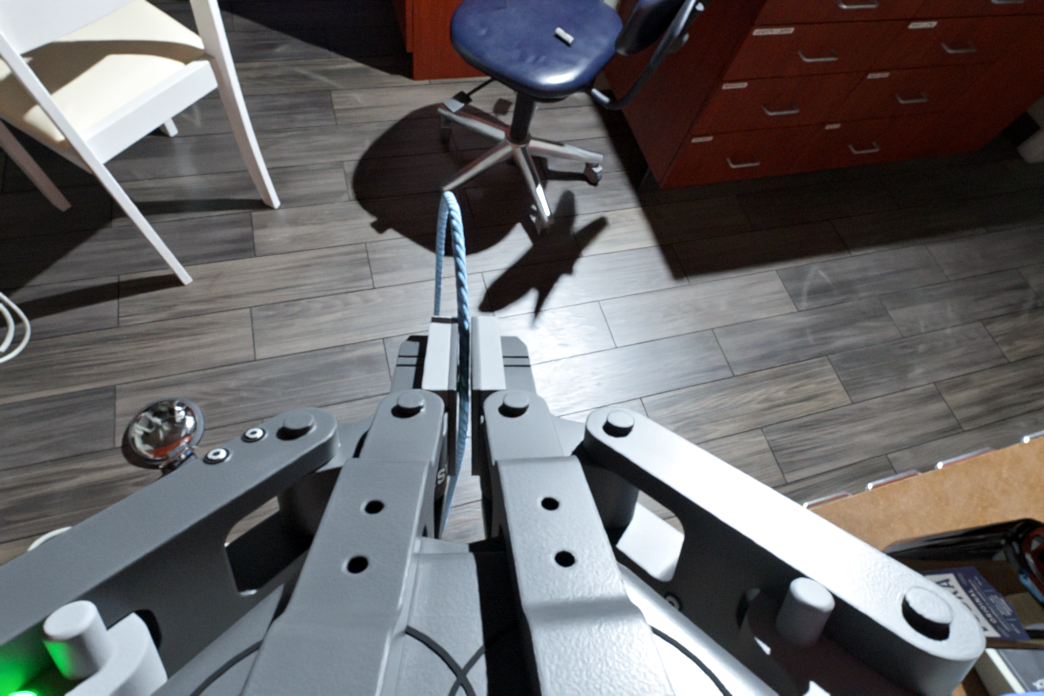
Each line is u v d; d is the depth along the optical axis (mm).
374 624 54
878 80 1478
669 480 85
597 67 1260
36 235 1395
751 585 78
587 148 1828
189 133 1608
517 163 1601
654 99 1601
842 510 424
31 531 1109
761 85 1372
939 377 1629
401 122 1754
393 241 1549
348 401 1329
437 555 72
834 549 75
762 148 1609
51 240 1394
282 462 85
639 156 1849
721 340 1569
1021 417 1610
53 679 62
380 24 1945
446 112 1670
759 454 1430
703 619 87
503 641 62
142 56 1099
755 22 1192
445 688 57
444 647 61
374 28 1931
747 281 1680
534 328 1494
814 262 1757
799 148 1661
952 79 1563
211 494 78
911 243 1862
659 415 1435
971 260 1870
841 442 1482
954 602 68
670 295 1612
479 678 58
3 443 1172
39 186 1361
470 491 1276
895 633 64
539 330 1494
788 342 1602
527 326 1493
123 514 74
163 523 73
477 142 1765
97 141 1033
